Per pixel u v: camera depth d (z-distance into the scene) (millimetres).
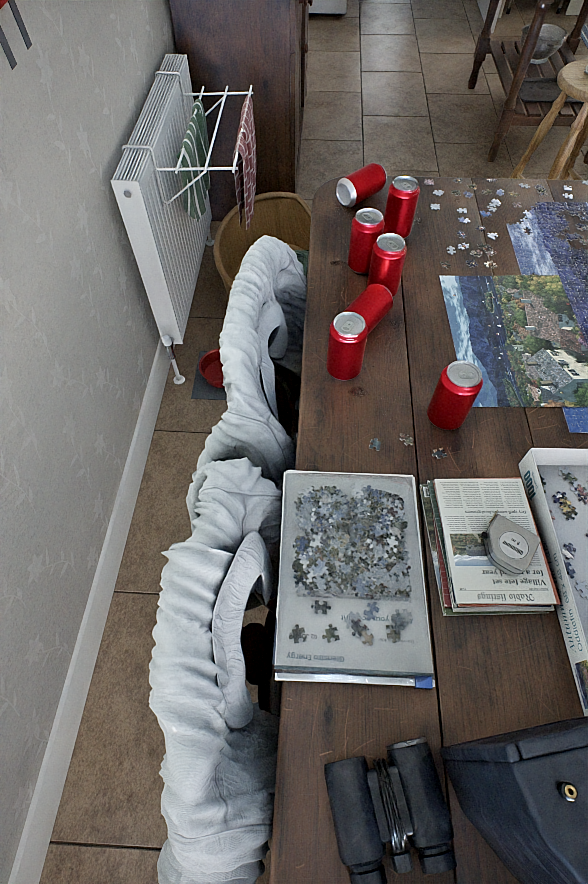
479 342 978
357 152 2764
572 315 1014
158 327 1731
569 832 395
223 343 868
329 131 2884
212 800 551
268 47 1828
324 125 2920
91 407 1307
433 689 652
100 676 1354
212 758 554
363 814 542
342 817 545
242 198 1655
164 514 1606
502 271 1091
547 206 1214
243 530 713
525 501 754
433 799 550
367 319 936
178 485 1662
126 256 1499
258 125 2052
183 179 1549
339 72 3277
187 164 1468
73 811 1199
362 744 620
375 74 3260
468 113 2987
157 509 1616
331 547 721
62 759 1209
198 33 1806
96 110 1264
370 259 1047
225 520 673
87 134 1221
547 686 655
